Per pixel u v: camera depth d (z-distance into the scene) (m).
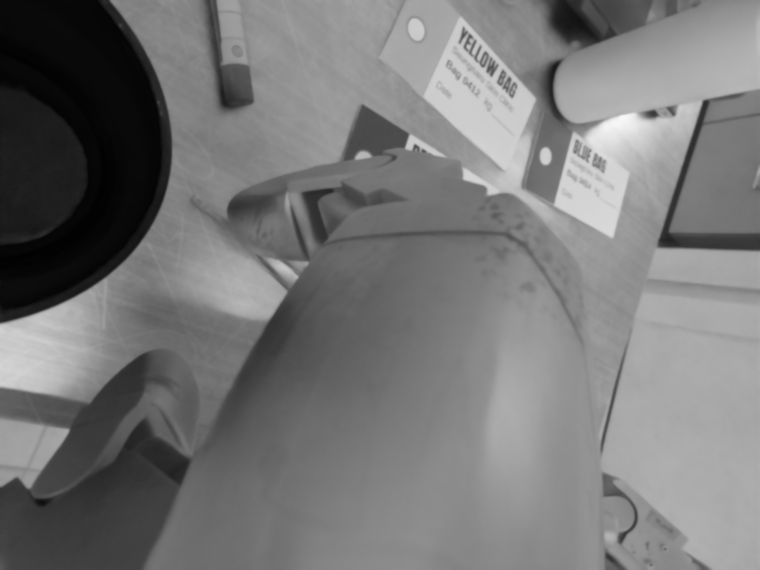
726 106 1.803
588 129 0.355
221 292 0.222
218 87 0.213
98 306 0.196
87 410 0.101
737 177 1.679
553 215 0.344
